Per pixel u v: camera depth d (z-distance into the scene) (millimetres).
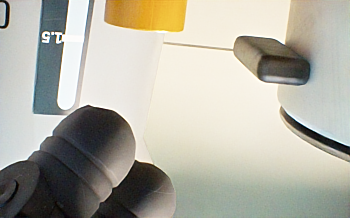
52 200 163
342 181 736
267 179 727
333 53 451
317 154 727
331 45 453
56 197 163
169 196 190
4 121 419
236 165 720
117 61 428
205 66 695
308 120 471
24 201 158
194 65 694
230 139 714
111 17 347
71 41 408
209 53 693
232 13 687
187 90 699
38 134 422
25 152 424
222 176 721
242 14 689
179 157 712
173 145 709
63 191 163
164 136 706
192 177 718
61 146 166
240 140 715
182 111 702
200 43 690
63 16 403
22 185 163
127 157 170
